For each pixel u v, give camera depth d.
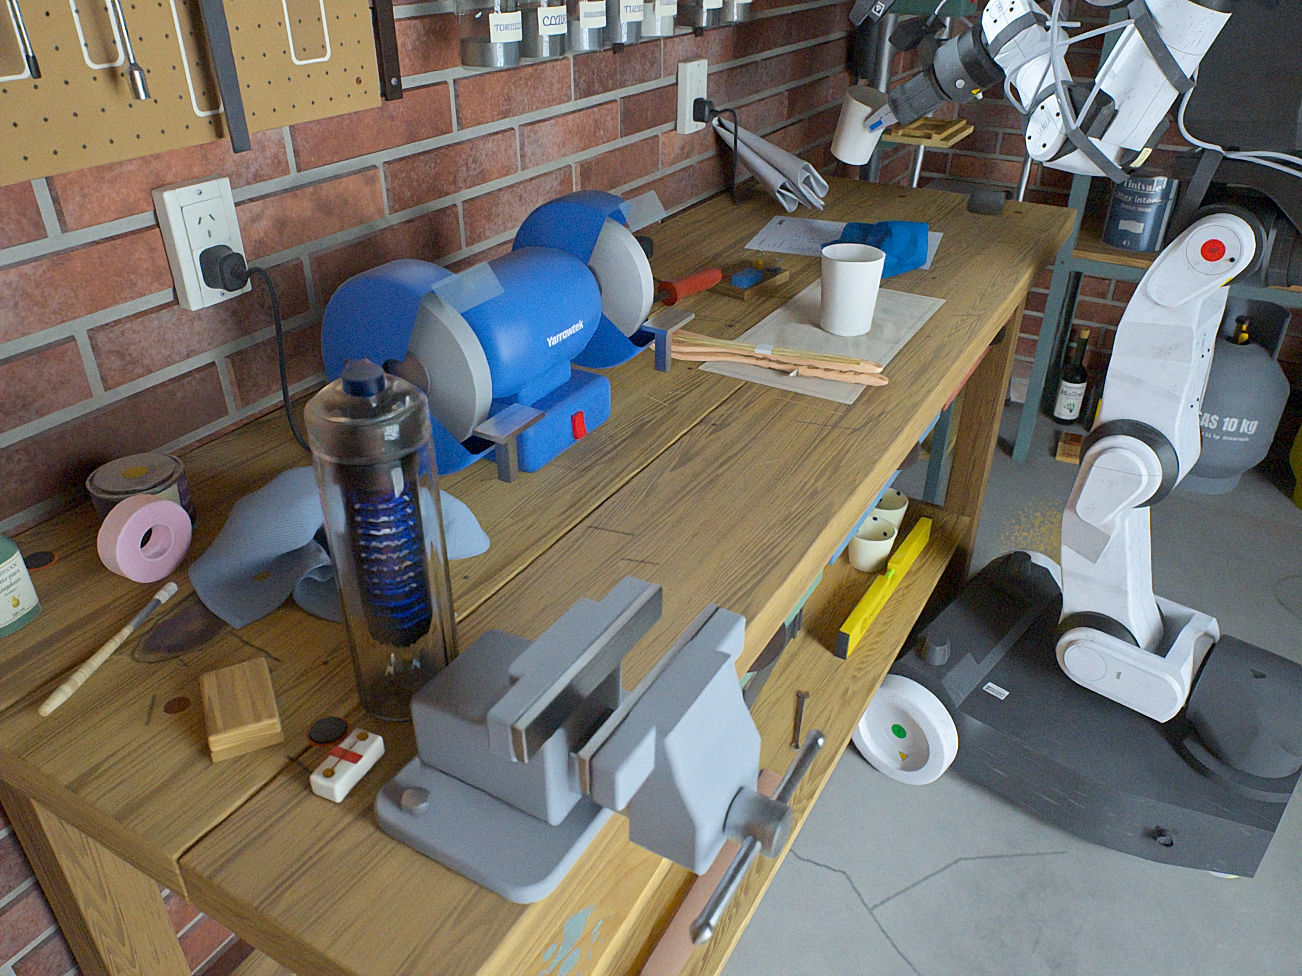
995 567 1.986
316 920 0.542
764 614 0.786
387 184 1.154
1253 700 1.502
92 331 0.887
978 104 2.814
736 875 0.510
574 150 1.454
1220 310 1.434
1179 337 1.370
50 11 0.767
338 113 1.035
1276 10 1.118
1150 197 2.397
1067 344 2.991
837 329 1.276
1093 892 1.581
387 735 0.663
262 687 0.672
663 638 0.753
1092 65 2.631
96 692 0.697
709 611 0.580
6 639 0.746
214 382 1.012
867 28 2.210
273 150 1.000
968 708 1.697
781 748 1.519
